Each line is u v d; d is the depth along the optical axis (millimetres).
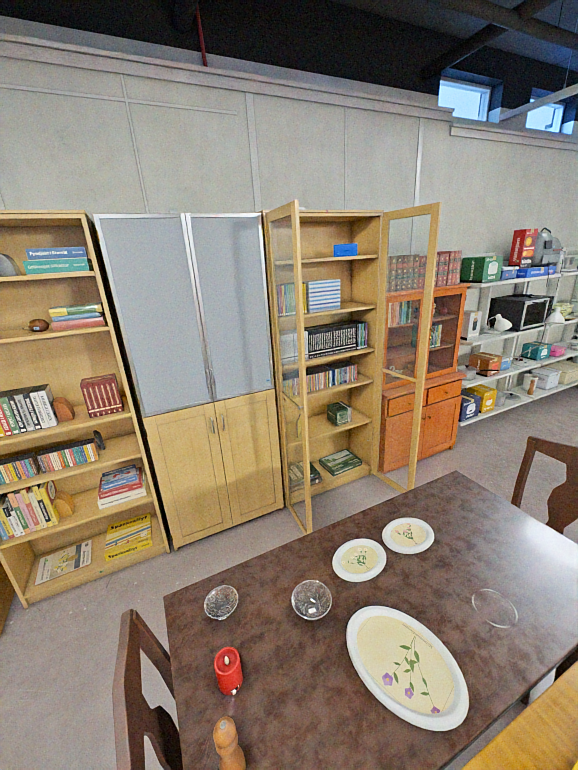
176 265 1666
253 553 2142
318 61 2467
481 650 903
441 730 753
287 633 972
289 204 1471
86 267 1549
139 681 772
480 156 2702
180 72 1697
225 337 1889
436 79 2917
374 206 2424
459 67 2978
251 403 2092
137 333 1684
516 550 1190
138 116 1689
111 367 1974
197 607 1061
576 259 3716
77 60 1524
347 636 941
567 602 1009
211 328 1839
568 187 3286
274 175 2059
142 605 1856
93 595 1930
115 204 1758
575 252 3667
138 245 1569
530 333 3766
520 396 3552
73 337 1844
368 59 2617
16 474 1709
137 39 2002
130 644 808
